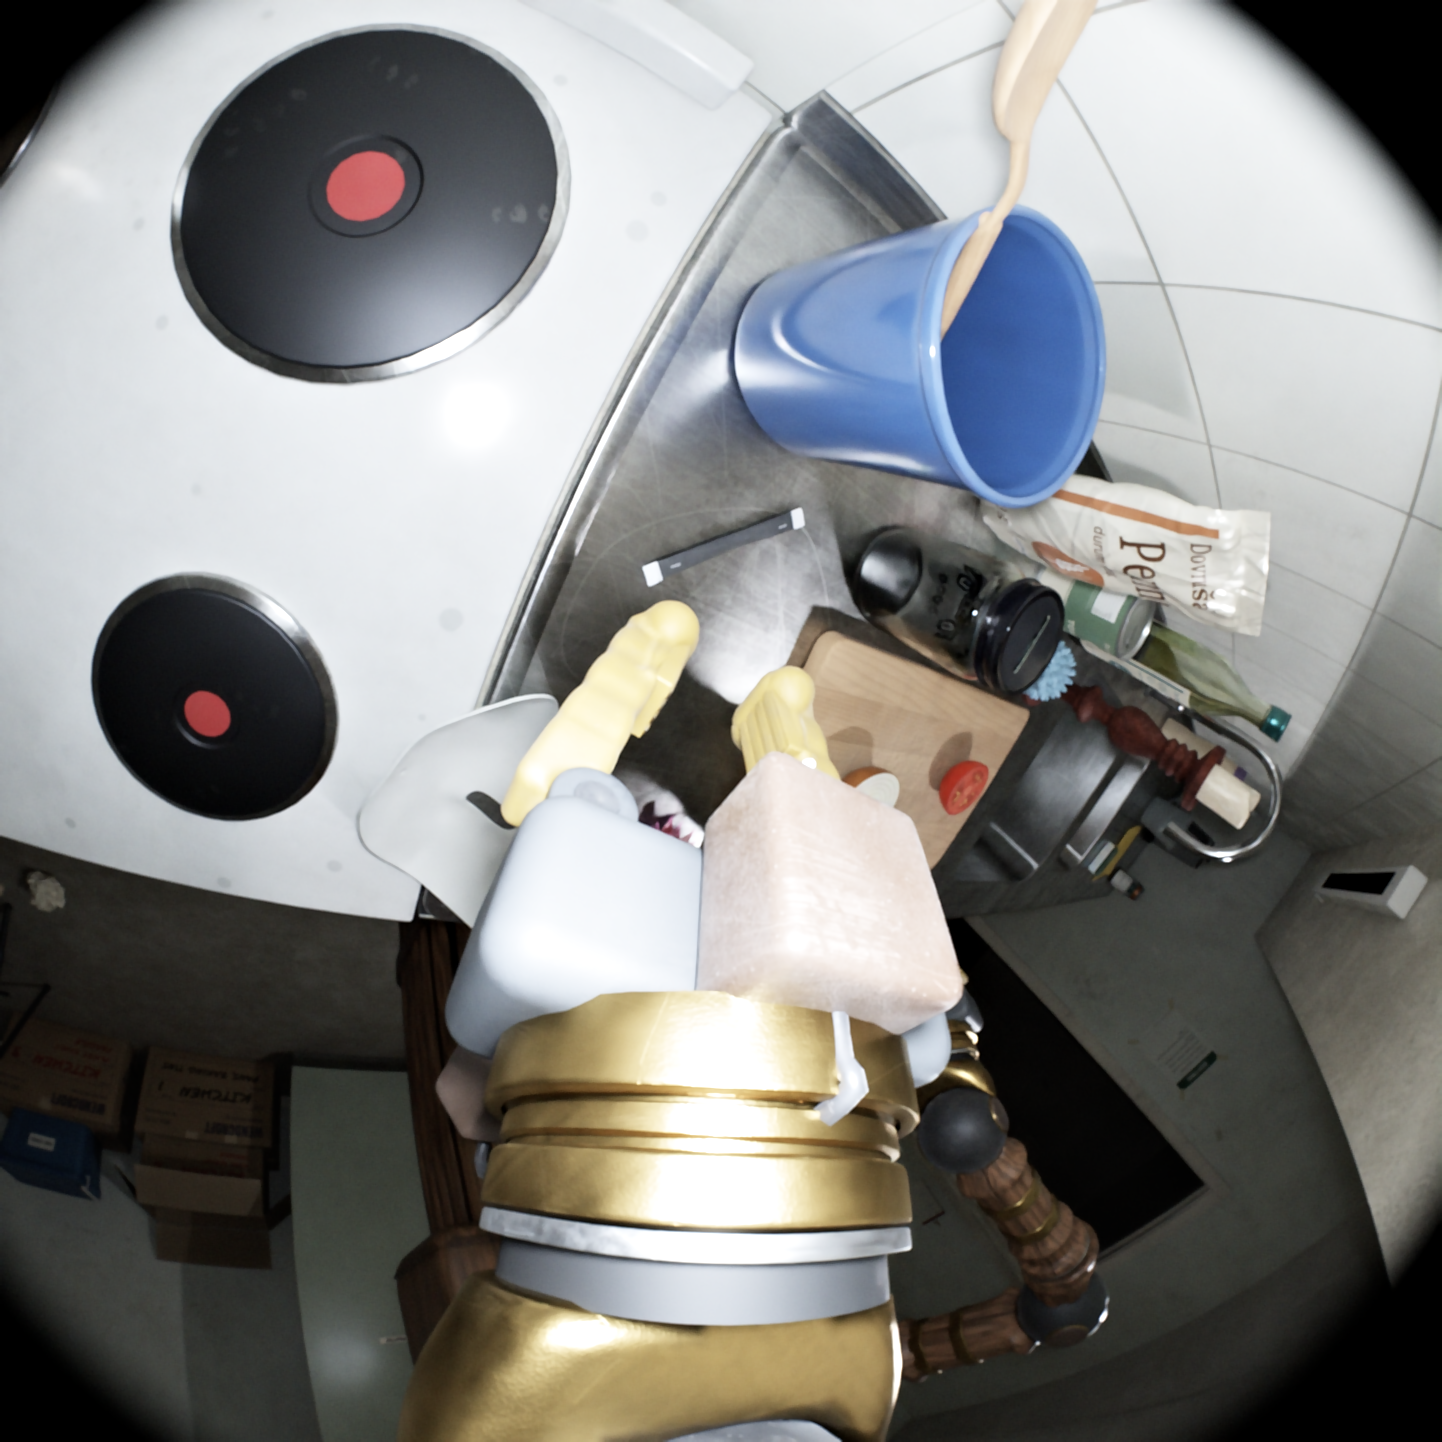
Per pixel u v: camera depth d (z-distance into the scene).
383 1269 1.021
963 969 4.366
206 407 0.162
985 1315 0.290
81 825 0.212
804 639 0.377
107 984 1.082
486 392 0.219
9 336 0.086
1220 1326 0.530
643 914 0.071
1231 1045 1.069
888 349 0.159
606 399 0.269
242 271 0.134
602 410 0.271
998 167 0.153
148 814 0.234
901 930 0.062
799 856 0.063
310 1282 0.857
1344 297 0.076
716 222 0.209
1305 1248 0.508
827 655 0.368
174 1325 0.611
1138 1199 2.017
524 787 0.100
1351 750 0.387
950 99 0.126
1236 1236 0.733
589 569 0.289
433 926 0.655
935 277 0.128
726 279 0.229
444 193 0.153
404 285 0.171
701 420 0.268
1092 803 0.895
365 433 0.205
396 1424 0.581
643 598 0.312
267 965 1.340
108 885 0.972
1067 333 0.174
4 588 0.138
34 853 0.813
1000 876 0.873
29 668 0.162
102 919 0.996
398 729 0.288
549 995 0.060
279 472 0.195
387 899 0.343
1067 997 1.638
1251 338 0.140
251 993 1.363
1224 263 0.115
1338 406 0.123
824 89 0.152
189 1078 1.275
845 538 0.346
